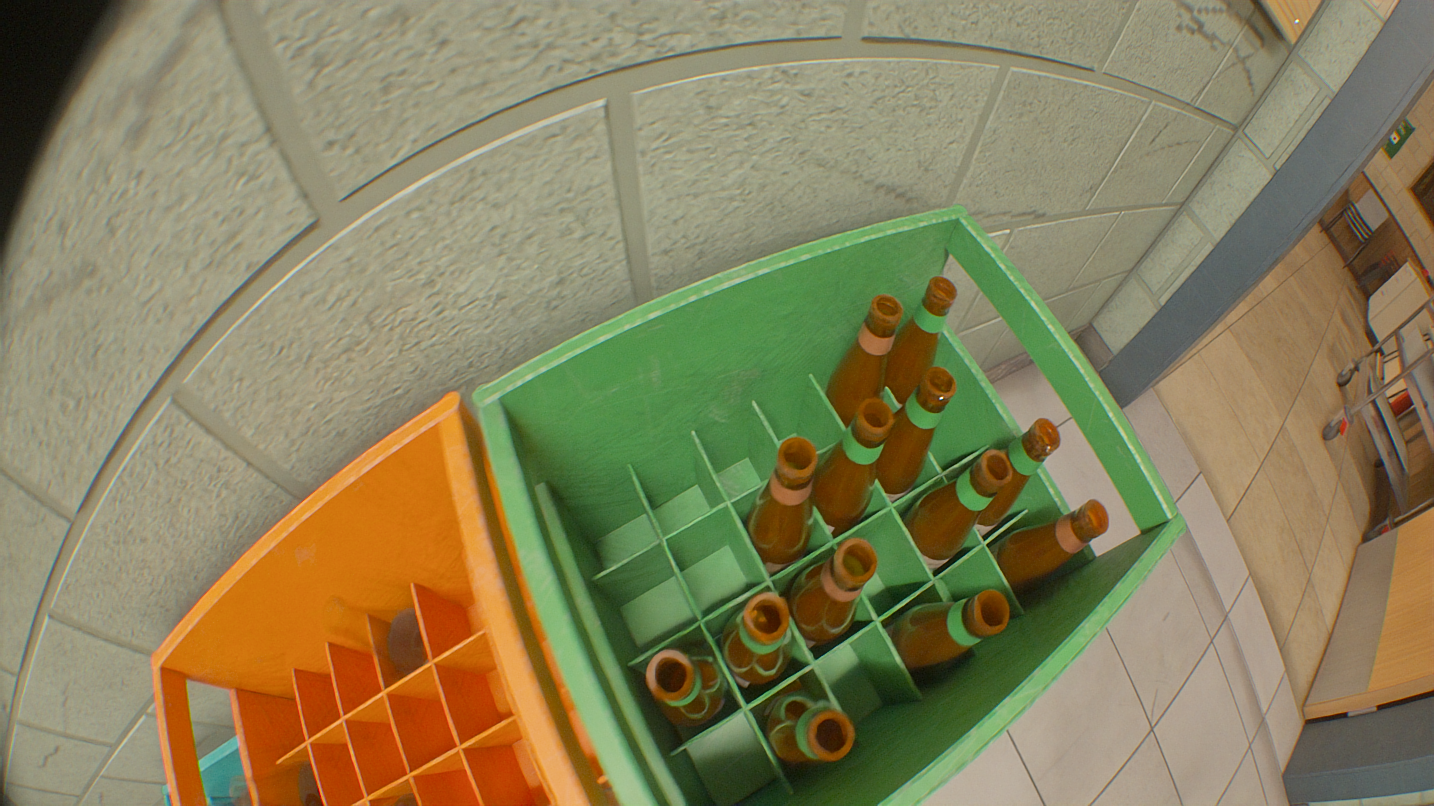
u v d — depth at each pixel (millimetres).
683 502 506
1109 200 533
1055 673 245
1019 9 220
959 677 362
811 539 451
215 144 54
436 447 253
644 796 199
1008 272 341
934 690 379
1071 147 393
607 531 481
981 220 451
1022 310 346
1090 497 933
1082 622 259
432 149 147
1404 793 403
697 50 184
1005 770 737
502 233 211
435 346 237
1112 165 457
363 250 157
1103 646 832
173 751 123
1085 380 321
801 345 405
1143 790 751
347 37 75
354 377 207
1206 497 1007
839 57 224
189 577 166
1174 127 417
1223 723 819
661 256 299
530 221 217
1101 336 1002
